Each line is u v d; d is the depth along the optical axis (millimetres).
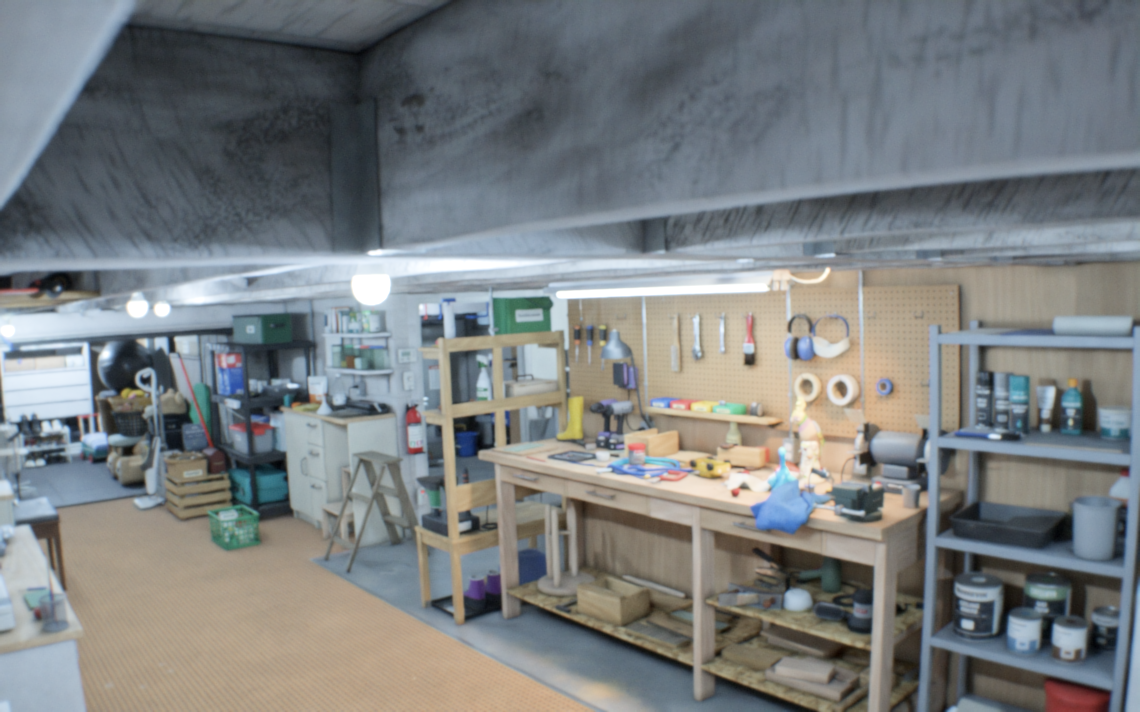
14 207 709
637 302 4192
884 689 2705
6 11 139
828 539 2815
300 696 3436
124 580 4956
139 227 789
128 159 778
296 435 6309
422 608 4523
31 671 2206
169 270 1619
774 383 3592
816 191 532
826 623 2961
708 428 3932
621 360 4310
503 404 4419
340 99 927
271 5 767
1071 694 2391
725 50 543
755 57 525
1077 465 2645
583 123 655
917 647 3151
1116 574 2230
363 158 932
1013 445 2469
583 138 657
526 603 4563
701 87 562
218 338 7432
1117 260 2262
